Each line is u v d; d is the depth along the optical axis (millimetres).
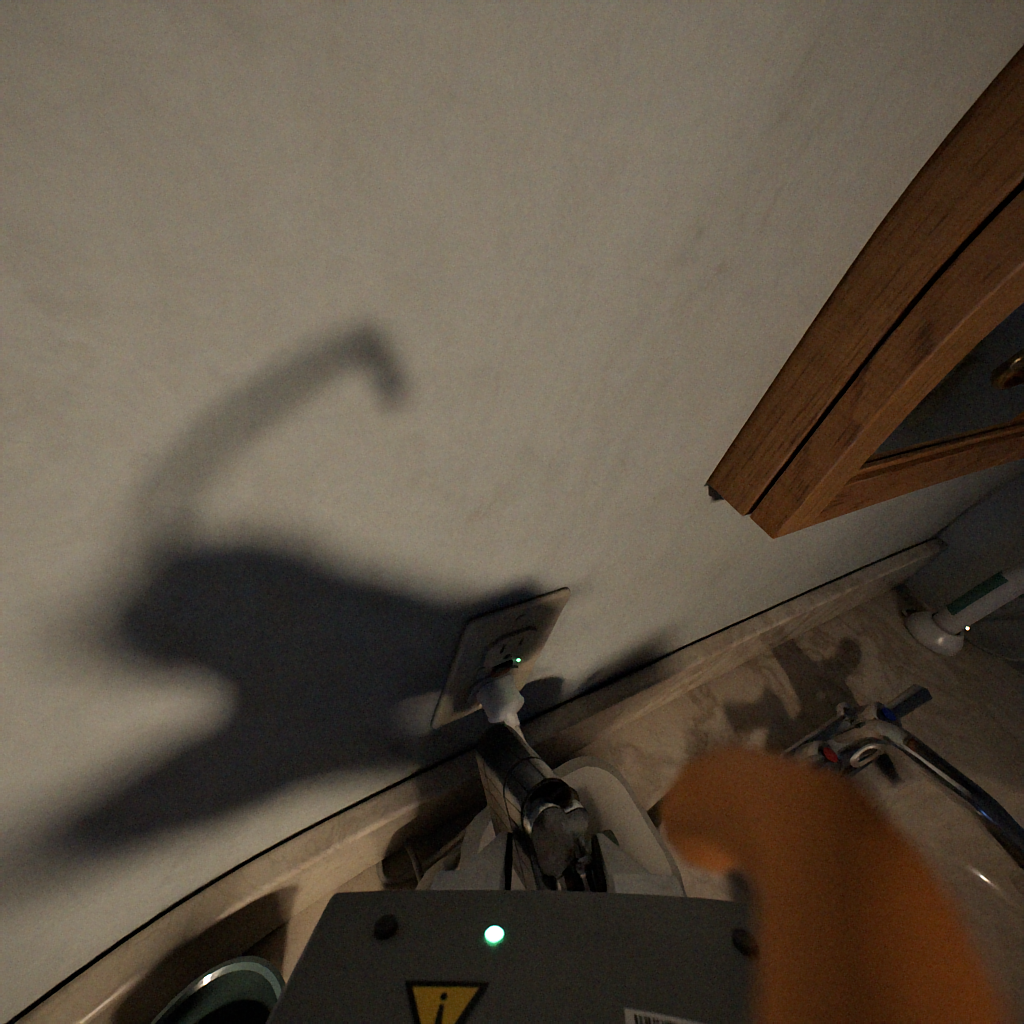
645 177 163
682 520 350
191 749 246
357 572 220
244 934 376
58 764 210
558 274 171
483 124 131
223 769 271
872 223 235
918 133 213
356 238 134
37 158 104
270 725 266
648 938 160
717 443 301
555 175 149
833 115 185
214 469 157
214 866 339
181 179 112
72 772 217
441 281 152
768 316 243
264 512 176
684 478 310
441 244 145
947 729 706
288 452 165
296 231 127
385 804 393
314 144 118
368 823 382
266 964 322
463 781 419
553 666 414
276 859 358
